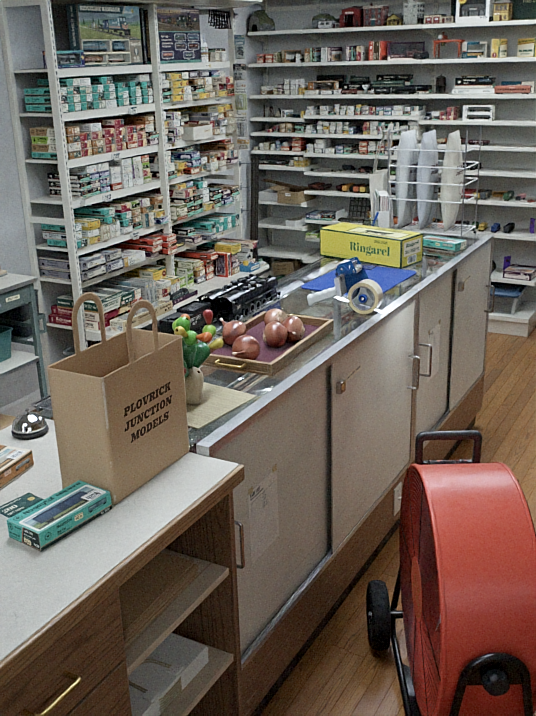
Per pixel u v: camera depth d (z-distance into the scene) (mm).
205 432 4100
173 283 4792
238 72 5080
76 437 1634
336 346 2425
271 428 2135
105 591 1415
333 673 2499
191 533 1909
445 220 3654
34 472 1786
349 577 2755
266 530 2195
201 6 4759
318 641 2636
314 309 5658
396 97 5353
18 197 4145
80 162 4102
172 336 1781
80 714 1426
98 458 1623
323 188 5856
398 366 2890
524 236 5249
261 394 4536
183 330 1892
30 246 4234
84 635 1404
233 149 5295
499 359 4955
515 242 5544
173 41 4625
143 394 1675
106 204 4456
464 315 3556
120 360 1814
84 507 1566
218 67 5036
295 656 2517
